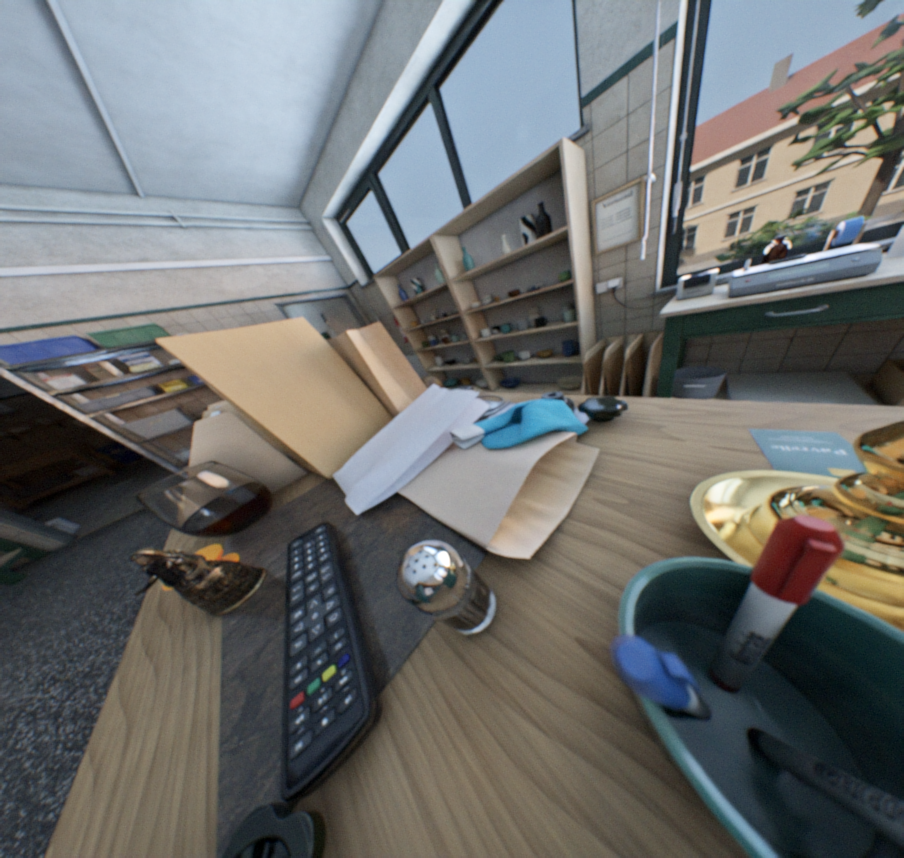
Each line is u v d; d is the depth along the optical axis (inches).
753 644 3.33
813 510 4.83
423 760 4.43
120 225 79.57
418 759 4.45
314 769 4.29
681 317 39.63
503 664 5.33
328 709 4.94
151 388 84.41
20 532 75.53
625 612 3.20
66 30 42.89
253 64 55.59
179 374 93.70
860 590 4.50
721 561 3.45
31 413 147.22
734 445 9.26
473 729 4.61
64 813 5.00
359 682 5.20
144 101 56.66
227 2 45.45
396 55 55.76
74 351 69.52
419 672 5.57
